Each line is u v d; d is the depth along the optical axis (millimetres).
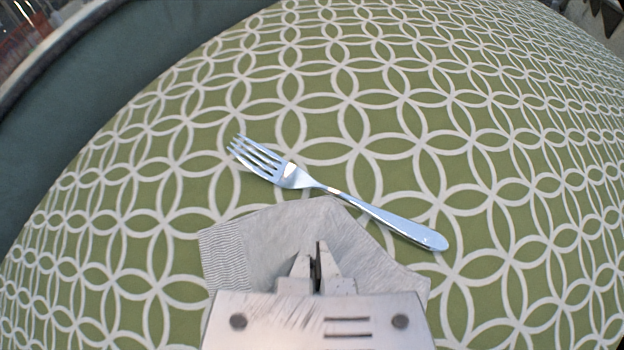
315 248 128
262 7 798
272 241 158
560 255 147
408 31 322
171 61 674
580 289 124
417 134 228
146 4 449
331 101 258
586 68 279
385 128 235
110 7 359
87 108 509
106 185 239
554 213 167
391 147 224
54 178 521
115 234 207
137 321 163
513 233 168
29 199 453
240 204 211
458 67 275
